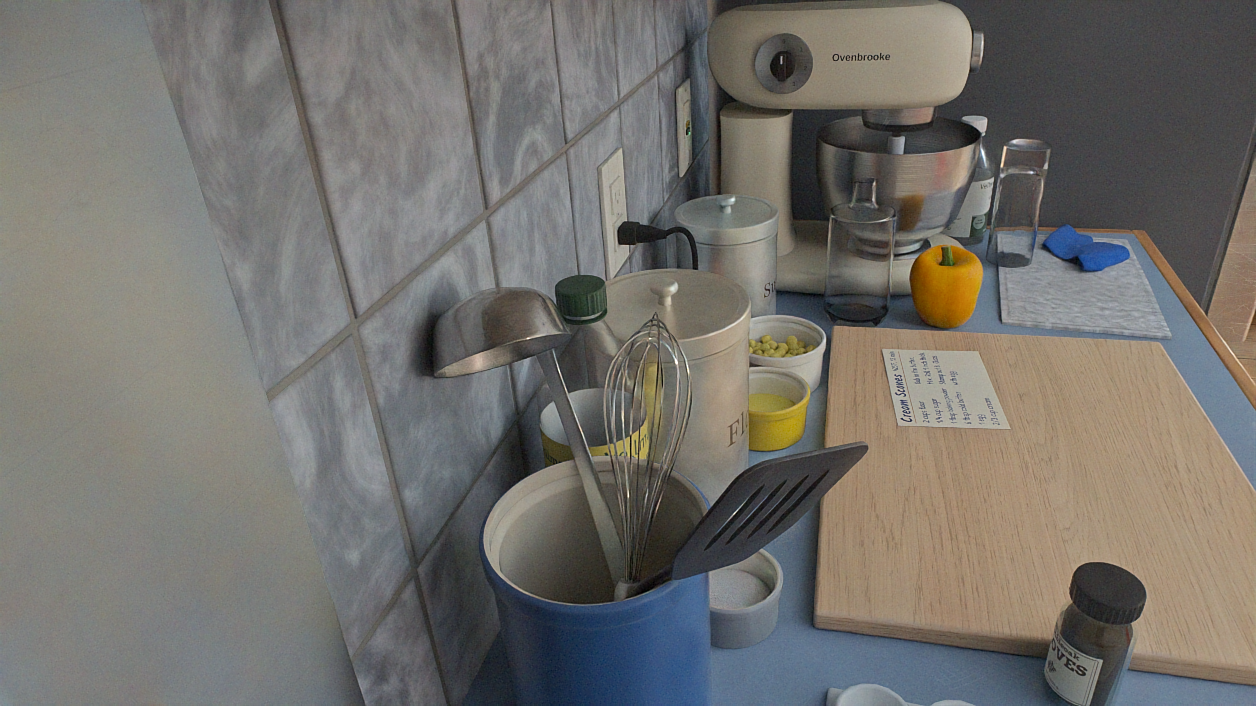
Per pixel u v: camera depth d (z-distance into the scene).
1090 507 0.684
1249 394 0.845
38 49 0.244
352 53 0.399
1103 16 1.166
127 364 0.282
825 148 1.056
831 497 0.715
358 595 0.439
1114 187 1.268
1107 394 0.828
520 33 0.586
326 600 0.402
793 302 1.096
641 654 0.448
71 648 0.269
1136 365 0.872
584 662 0.445
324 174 0.386
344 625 0.428
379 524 0.454
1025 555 0.641
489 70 0.543
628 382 0.645
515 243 0.603
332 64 0.385
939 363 0.899
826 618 0.606
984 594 0.609
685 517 0.512
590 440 0.651
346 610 0.429
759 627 0.597
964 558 0.642
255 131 0.340
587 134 0.743
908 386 0.862
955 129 1.115
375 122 0.422
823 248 1.152
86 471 0.269
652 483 0.530
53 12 0.248
